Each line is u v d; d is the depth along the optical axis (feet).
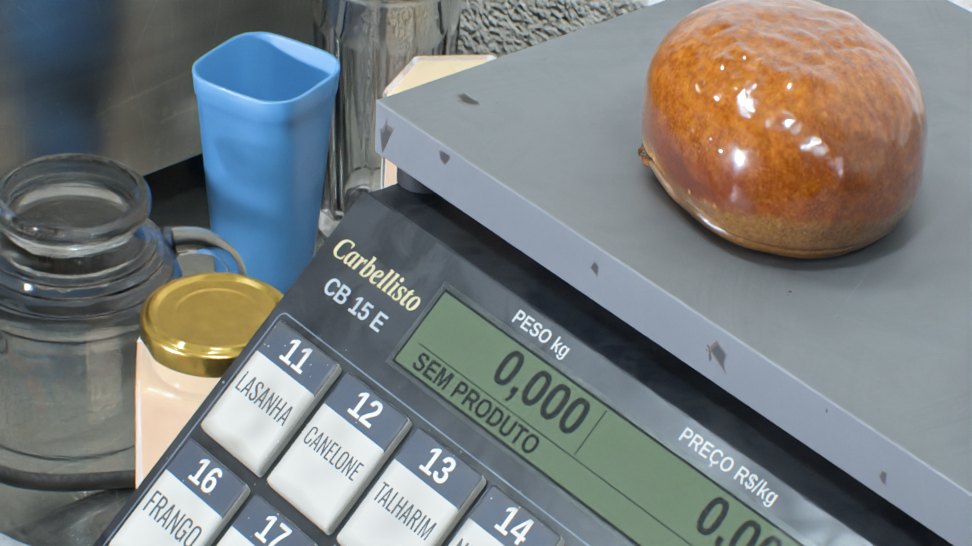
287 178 4.767
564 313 3.560
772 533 3.246
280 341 3.703
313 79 4.875
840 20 3.577
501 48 5.587
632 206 3.589
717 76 3.491
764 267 3.481
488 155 3.680
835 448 3.252
